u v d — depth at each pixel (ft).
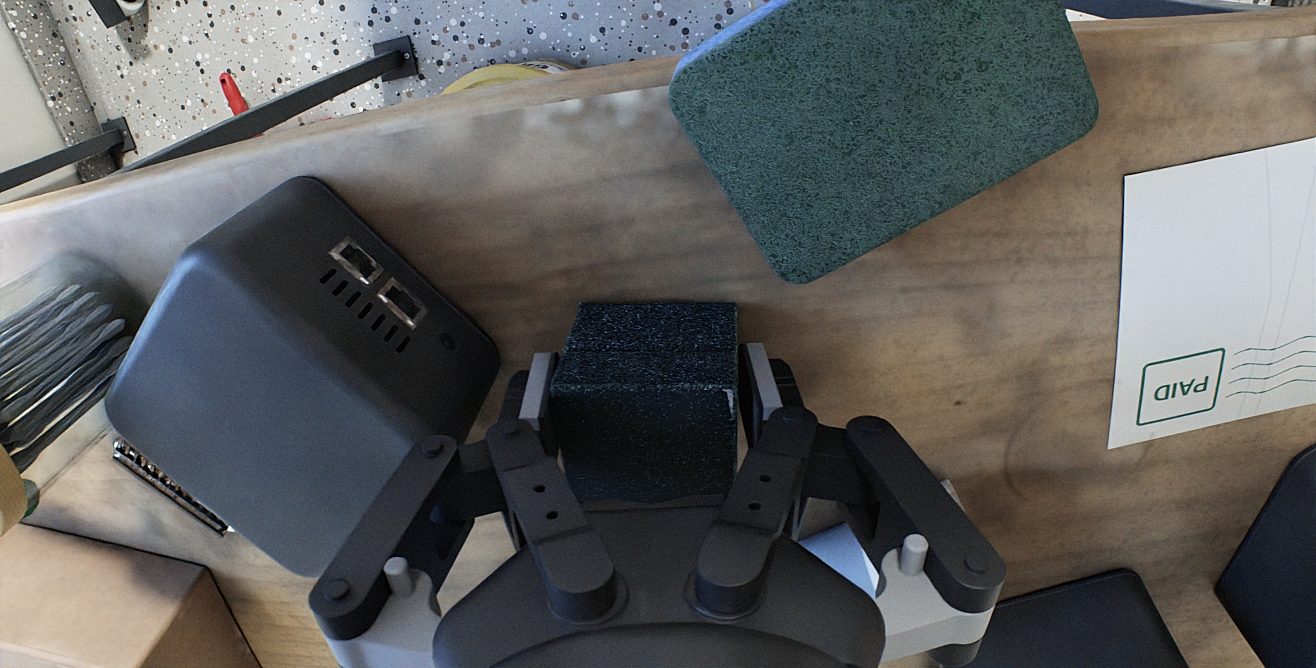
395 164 0.708
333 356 0.601
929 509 0.462
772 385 0.619
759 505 0.457
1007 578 0.928
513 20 3.073
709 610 0.400
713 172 0.573
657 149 0.676
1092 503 0.846
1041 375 0.757
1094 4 1.726
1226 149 0.603
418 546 0.486
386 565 0.438
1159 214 0.642
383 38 3.156
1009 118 0.520
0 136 2.932
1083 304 0.707
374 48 3.167
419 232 0.745
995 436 0.805
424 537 0.495
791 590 0.413
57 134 3.249
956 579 0.404
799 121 0.542
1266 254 0.644
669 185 0.693
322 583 0.422
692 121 0.551
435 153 0.698
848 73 0.519
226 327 0.587
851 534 0.806
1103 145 0.620
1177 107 0.591
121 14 2.906
